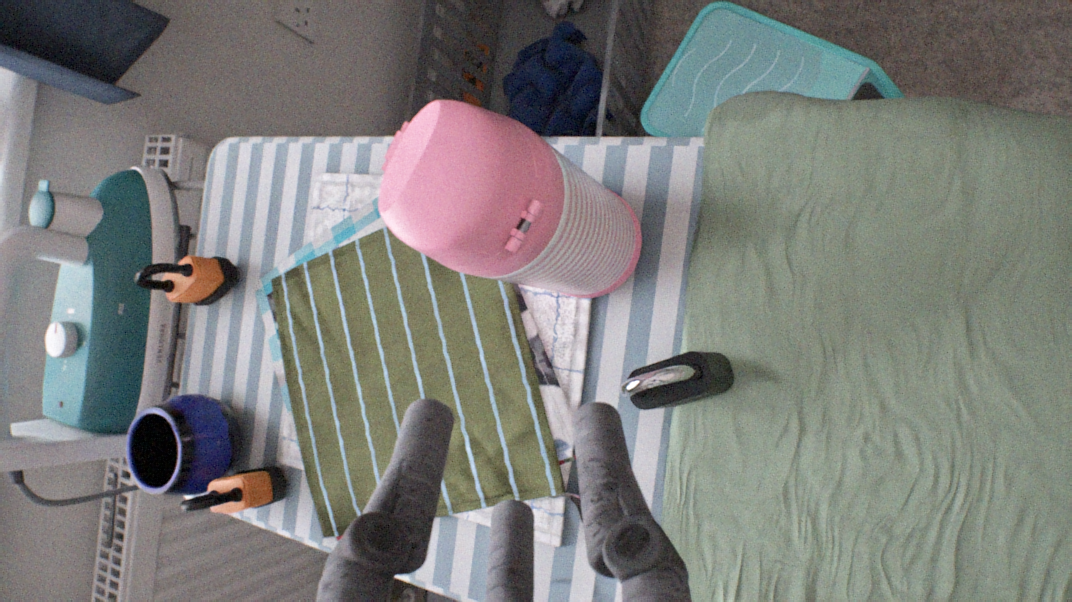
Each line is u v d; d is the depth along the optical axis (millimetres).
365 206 473
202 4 883
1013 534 300
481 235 226
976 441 308
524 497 404
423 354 441
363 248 468
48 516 775
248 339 525
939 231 315
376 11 1220
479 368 422
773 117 359
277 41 1012
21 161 674
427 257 443
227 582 937
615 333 392
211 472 484
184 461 465
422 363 441
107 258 537
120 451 554
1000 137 303
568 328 401
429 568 441
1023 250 302
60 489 785
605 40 1332
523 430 406
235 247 536
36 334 739
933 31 1081
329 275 480
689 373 308
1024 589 297
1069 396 293
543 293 409
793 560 340
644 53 1274
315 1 1063
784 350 347
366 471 457
